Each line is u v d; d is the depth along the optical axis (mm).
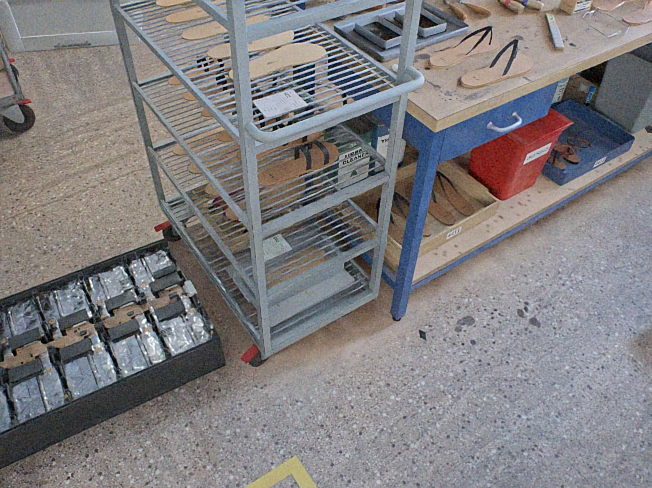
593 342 2016
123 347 1800
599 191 2579
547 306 2122
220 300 2106
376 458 1713
